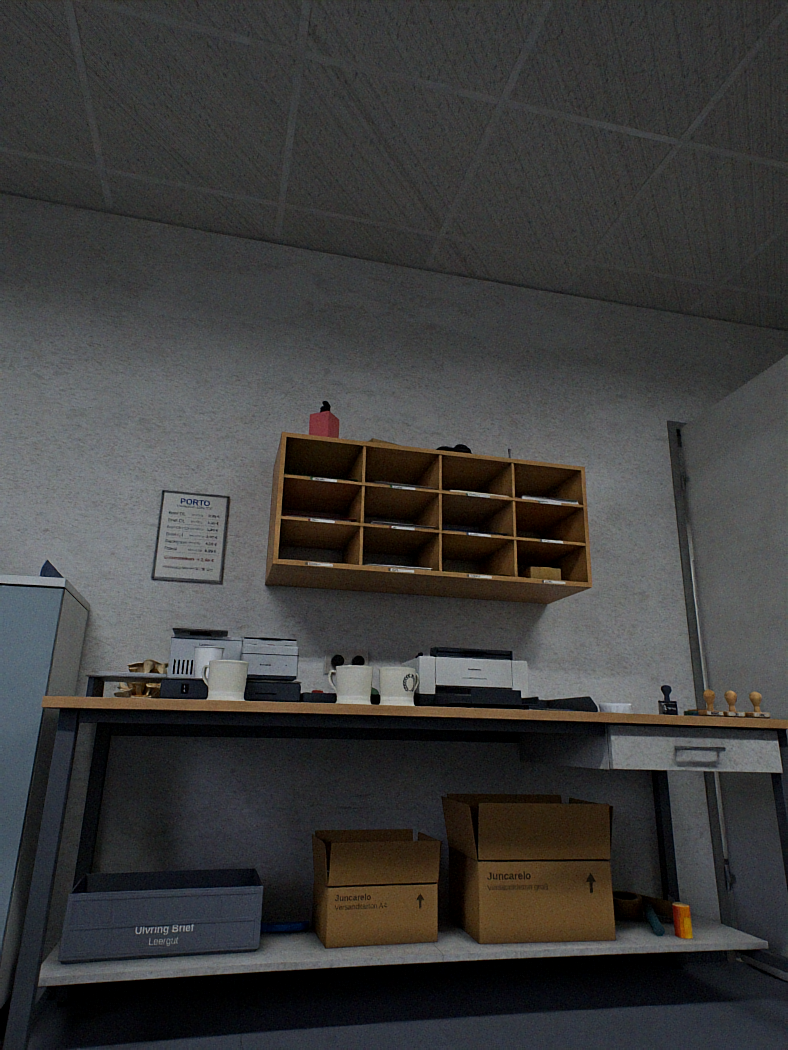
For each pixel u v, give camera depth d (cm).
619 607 277.7
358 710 173.5
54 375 250.0
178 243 276.2
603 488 291.4
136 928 176.9
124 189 260.8
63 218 267.6
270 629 243.0
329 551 255.0
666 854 247.1
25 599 188.9
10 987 179.1
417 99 221.6
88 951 173.2
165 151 243.5
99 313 260.4
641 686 270.4
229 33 202.6
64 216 267.9
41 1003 158.4
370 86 217.6
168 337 264.2
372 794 235.9
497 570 249.0
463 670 203.1
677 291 312.2
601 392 304.8
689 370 319.8
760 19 196.8
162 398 257.0
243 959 176.6
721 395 320.1
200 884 206.3
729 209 264.6
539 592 248.9
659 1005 204.9
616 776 258.0
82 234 267.6
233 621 240.8
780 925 231.4
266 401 266.4
